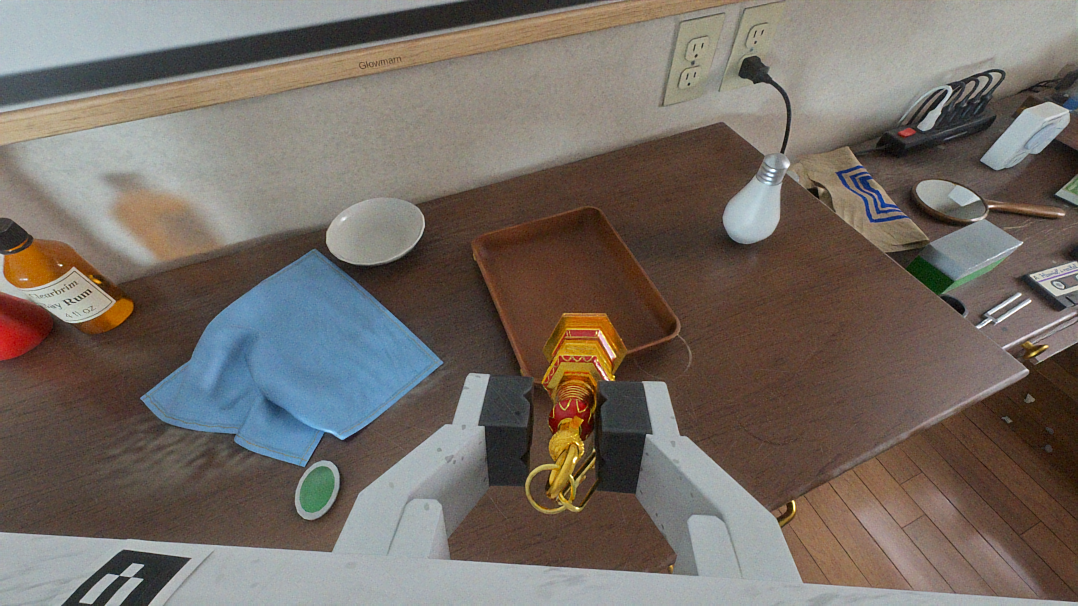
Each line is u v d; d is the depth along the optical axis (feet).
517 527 1.167
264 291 1.609
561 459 0.266
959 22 2.630
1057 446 4.137
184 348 1.500
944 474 3.989
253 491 1.224
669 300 1.613
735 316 1.569
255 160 1.635
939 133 2.871
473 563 0.188
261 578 0.178
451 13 1.491
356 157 1.776
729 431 1.320
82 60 1.222
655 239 1.799
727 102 2.357
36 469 1.264
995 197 2.640
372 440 1.308
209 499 1.213
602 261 1.711
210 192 1.654
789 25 2.152
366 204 1.830
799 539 3.686
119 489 1.230
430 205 1.929
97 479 1.246
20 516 1.190
